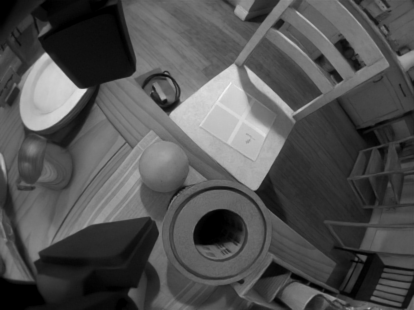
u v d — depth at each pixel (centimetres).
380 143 216.7
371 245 140.8
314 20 125.4
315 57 155.6
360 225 99.7
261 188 116.0
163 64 105.1
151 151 19.6
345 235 143.4
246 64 135.1
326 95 62.2
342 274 133.0
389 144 140.1
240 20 147.6
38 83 14.0
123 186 22.4
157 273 20.2
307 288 20.4
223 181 15.8
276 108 77.1
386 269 102.7
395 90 119.2
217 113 64.5
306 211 127.9
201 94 63.4
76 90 17.8
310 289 20.0
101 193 20.4
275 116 75.7
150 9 108.1
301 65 60.6
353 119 184.1
